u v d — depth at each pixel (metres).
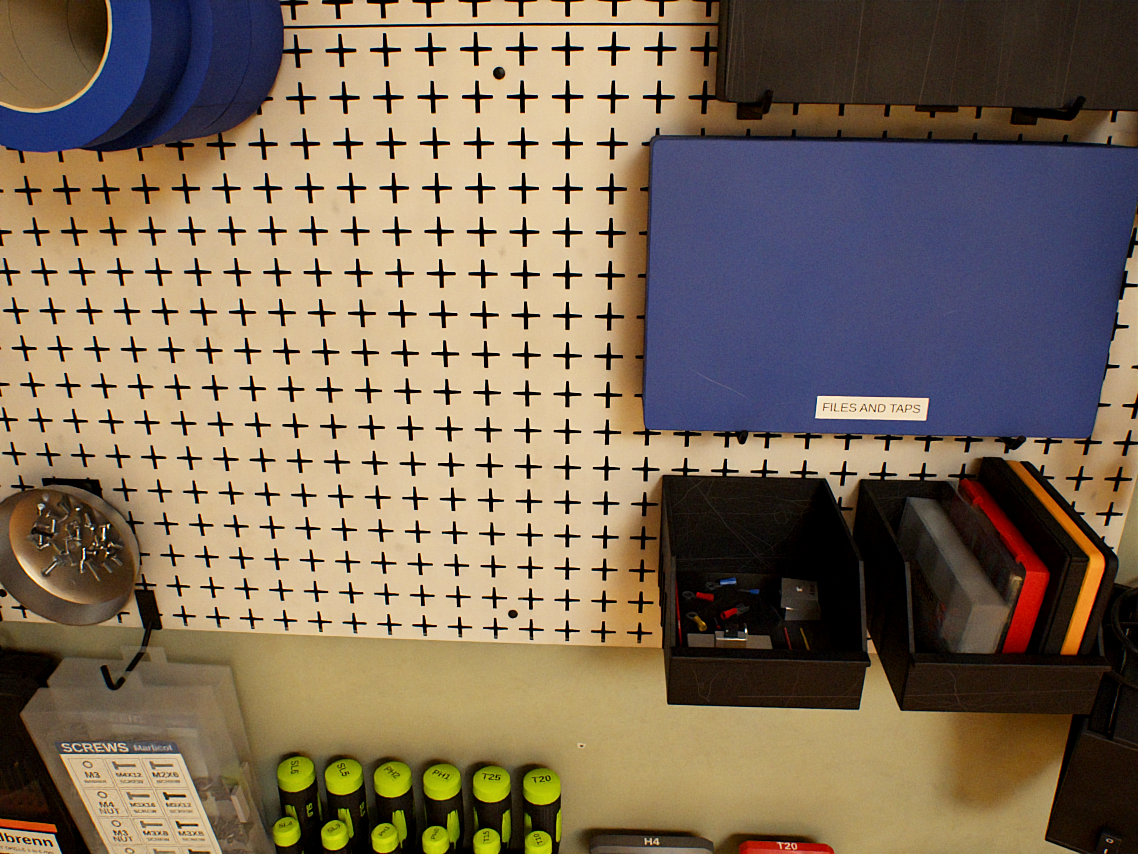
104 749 0.622
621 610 0.640
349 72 0.514
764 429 0.522
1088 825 0.560
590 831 0.750
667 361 0.512
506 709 0.706
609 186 0.550
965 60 0.443
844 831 0.735
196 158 0.537
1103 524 0.594
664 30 0.496
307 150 0.552
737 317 0.502
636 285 0.551
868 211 0.478
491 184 0.533
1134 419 0.565
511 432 0.593
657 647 0.650
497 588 0.639
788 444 0.585
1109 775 0.526
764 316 0.500
